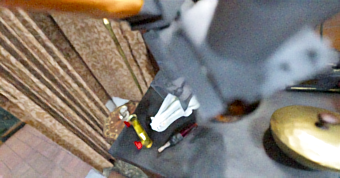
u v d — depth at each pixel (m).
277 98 0.374
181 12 0.207
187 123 0.403
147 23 0.186
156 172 0.322
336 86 0.321
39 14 0.830
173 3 0.164
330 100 0.325
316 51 0.084
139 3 0.130
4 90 0.661
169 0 0.157
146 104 0.538
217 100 0.112
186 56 0.122
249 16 0.056
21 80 0.673
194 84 0.120
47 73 0.835
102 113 1.237
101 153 1.262
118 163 1.316
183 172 0.301
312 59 0.088
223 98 0.099
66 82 0.909
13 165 1.764
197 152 0.326
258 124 0.333
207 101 0.113
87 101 1.036
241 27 0.063
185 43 0.127
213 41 0.090
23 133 2.344
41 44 0.803
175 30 0.118
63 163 1.525
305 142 0.211
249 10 0.054
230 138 0.328
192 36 0.107
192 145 0.344
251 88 0.092
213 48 0.095
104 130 0.967
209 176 0.280
